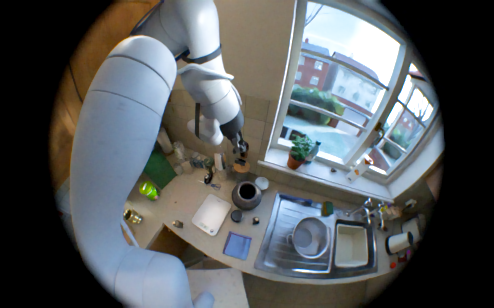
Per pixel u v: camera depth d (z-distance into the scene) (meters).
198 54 0.083
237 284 0.306
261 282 0.681
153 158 0.590
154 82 0.051
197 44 0.073
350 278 0.193
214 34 0.080
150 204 0.520
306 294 0.484
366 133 0.441
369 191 0.481
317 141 0.547
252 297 0.534
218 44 0.099
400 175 0.359
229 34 0.297
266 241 0.458
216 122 0.185
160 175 0.585
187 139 0.864
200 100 0.146
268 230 0.505
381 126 0.346
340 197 0.609
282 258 0.387
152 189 0.512
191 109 0.626
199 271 0.335
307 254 0.352
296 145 0.552
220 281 0.310
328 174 0.612
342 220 0.515
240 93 0.462
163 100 0.068
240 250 0.414
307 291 0.513
